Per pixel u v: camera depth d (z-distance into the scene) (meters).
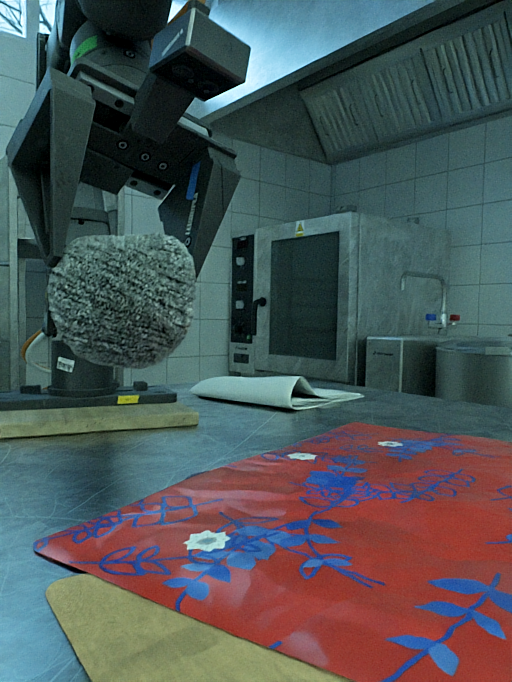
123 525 0.272
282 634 0.177
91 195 0.593
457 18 2.398
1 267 1.861
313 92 3.131
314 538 0.250
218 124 2.854
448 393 2.019
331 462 0.385
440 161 2.854
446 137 2.824
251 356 2.818
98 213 0.581
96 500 0.313
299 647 0.170
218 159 0.372
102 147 0.357
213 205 0.366
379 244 2.400
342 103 3.052
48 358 2.402
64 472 0.366
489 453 0.417
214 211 0.368
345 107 3.055
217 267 2.946
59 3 0.434
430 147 2.899
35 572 0.225
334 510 0.287
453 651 0.167
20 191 0.323
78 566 0.227
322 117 3.200
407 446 0.437
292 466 0.373
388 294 2.458
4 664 0.166
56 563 0.233
